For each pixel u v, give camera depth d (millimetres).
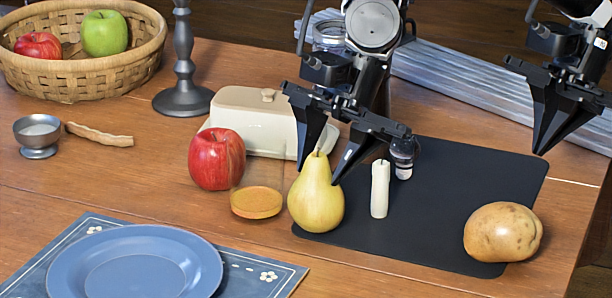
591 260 1824
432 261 1319
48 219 1399
